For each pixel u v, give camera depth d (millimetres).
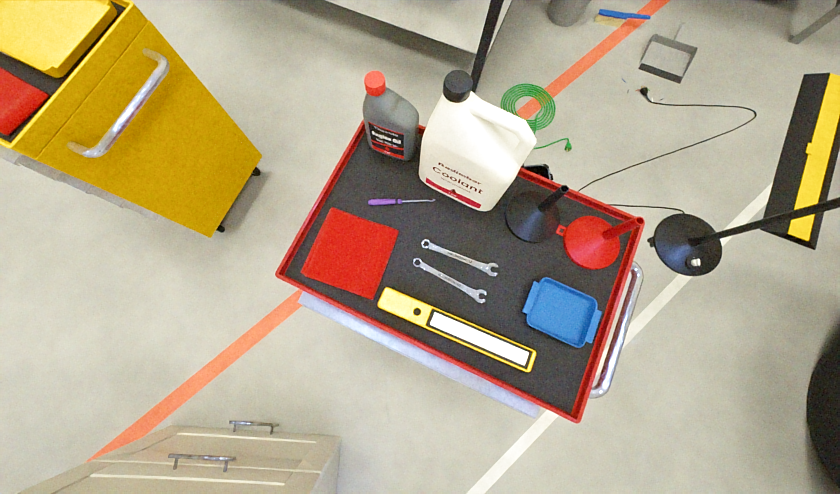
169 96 1066
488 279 737
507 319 717
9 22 876
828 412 1456
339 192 781
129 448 1246
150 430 1507
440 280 736
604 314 722
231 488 1009
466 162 605
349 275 729
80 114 871
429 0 1775
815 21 1880
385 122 666
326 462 1217
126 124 899
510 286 733
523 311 697
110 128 882
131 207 1309
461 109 536
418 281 735
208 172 1359
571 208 776
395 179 790
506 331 711
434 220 767
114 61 890
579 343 691
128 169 1045
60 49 860
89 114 888
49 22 878
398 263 744
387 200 763
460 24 1741
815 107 1856
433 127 583
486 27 1499
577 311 718
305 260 744
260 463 1173
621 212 754
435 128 581
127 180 1057
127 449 1236
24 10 885
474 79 1808
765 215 1751
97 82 875
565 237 747
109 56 875
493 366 695
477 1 1775
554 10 1974
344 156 782
